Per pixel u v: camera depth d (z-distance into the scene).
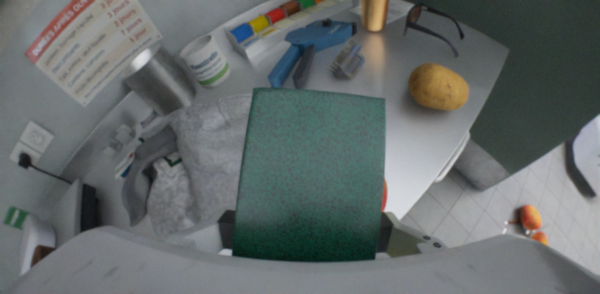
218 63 0.391
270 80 0.340
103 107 0.372
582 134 0.540
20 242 0.155
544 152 0.416
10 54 0.128
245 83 0.401
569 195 0.573
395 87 0.307
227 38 0.478
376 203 0.079
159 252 0.050
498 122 0.585
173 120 0.342
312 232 0.079
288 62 0.359
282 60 0.363
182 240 0.069
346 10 0.499
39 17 0.147
